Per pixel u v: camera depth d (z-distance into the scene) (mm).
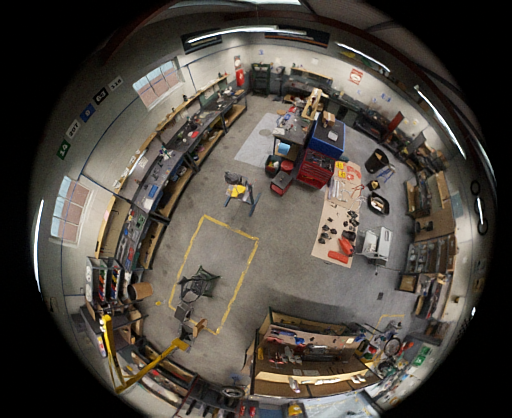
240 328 2347
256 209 3109
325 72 2764
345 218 3049
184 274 2675
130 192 2015
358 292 2522
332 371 998
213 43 1466
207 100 2895
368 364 1025
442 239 1434
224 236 2938
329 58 2140
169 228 2969
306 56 2411
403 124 2645
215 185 3279
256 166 3427
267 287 2640
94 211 1202
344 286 2593
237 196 2654
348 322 2294
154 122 1876
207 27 855
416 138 2534
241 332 2315
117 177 1589
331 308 2452
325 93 3367
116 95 710
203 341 2178
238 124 3919
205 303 2502
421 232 2452
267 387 725
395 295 2360
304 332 1601
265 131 3808
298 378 843
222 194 3211
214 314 2432
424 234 2287
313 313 2440
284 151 2711
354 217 3011
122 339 1158
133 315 2002
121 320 1323
